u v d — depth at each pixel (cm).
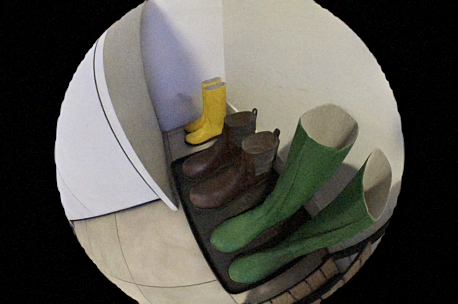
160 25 30.5
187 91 62.4
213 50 52.0
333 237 11.5
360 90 13.0
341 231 10.1
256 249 32.7
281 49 26.7
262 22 25.0
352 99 16.0
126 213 39.1
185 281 24.9
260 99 46.4
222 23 41.6
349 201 10.2
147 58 40.6
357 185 9.6
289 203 23.4
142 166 24.7
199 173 47.8
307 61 22.0
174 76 53.8
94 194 20.9
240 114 46.5
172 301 16.6
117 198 26.4
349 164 21.4
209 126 59.2
